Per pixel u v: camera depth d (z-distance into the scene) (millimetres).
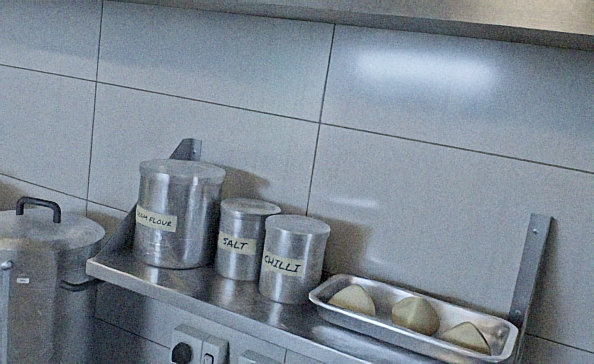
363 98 1106
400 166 1087
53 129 1488
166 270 1089
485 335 975
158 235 1086
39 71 1493
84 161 1450
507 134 997
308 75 1152
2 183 1600
